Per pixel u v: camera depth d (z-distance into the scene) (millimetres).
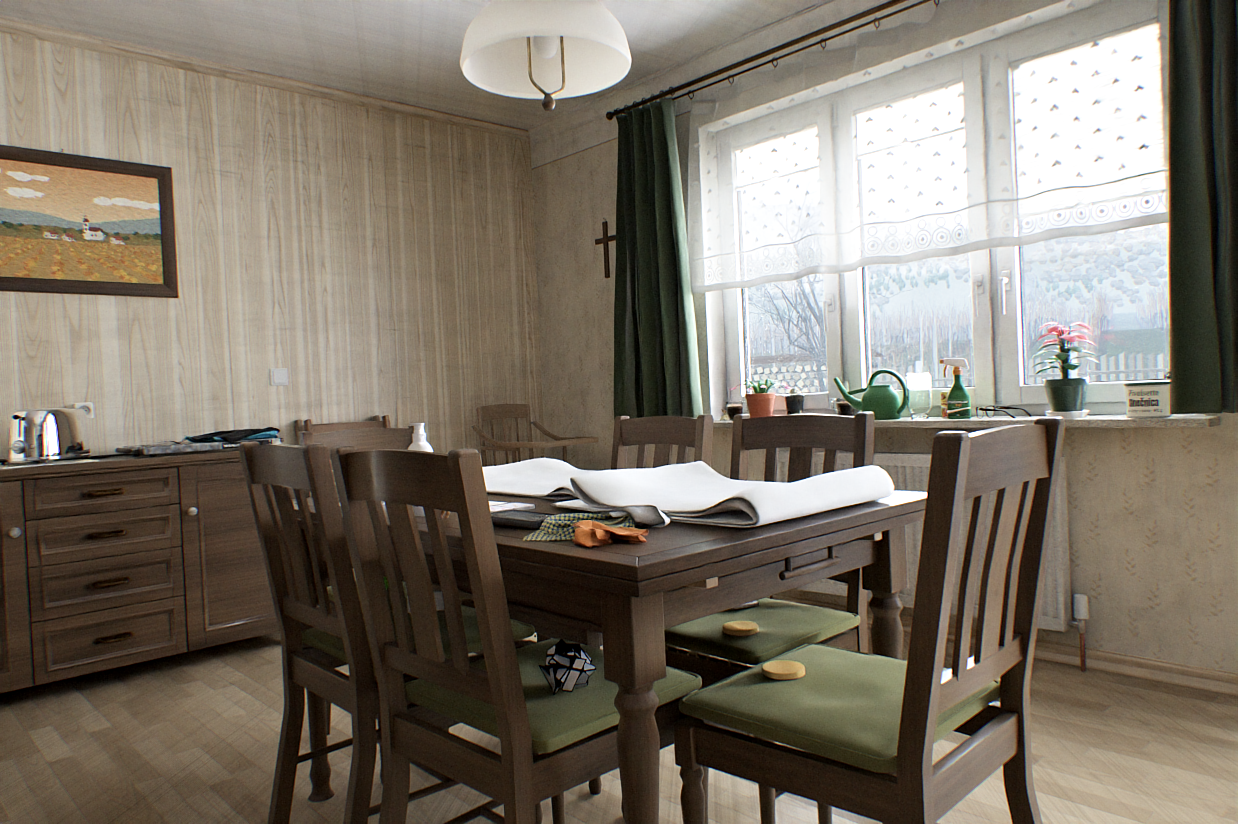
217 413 3821
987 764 1361
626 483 1808
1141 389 2670
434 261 4586
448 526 1654
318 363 4141
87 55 3505
